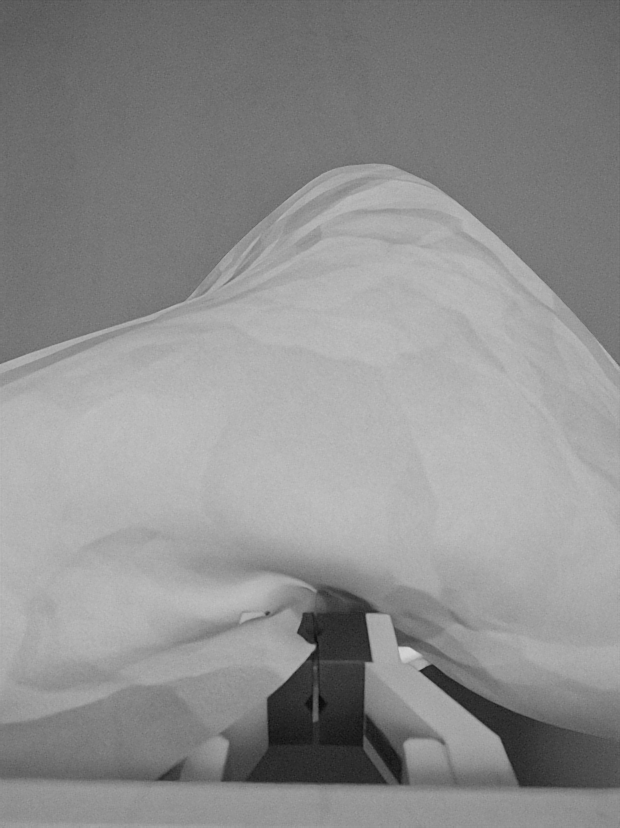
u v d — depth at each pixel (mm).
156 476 91
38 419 95
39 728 79
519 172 263
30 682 90
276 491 87
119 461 92
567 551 93
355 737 95
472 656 104
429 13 311
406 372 97
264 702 92
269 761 179
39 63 318
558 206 254
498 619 96
